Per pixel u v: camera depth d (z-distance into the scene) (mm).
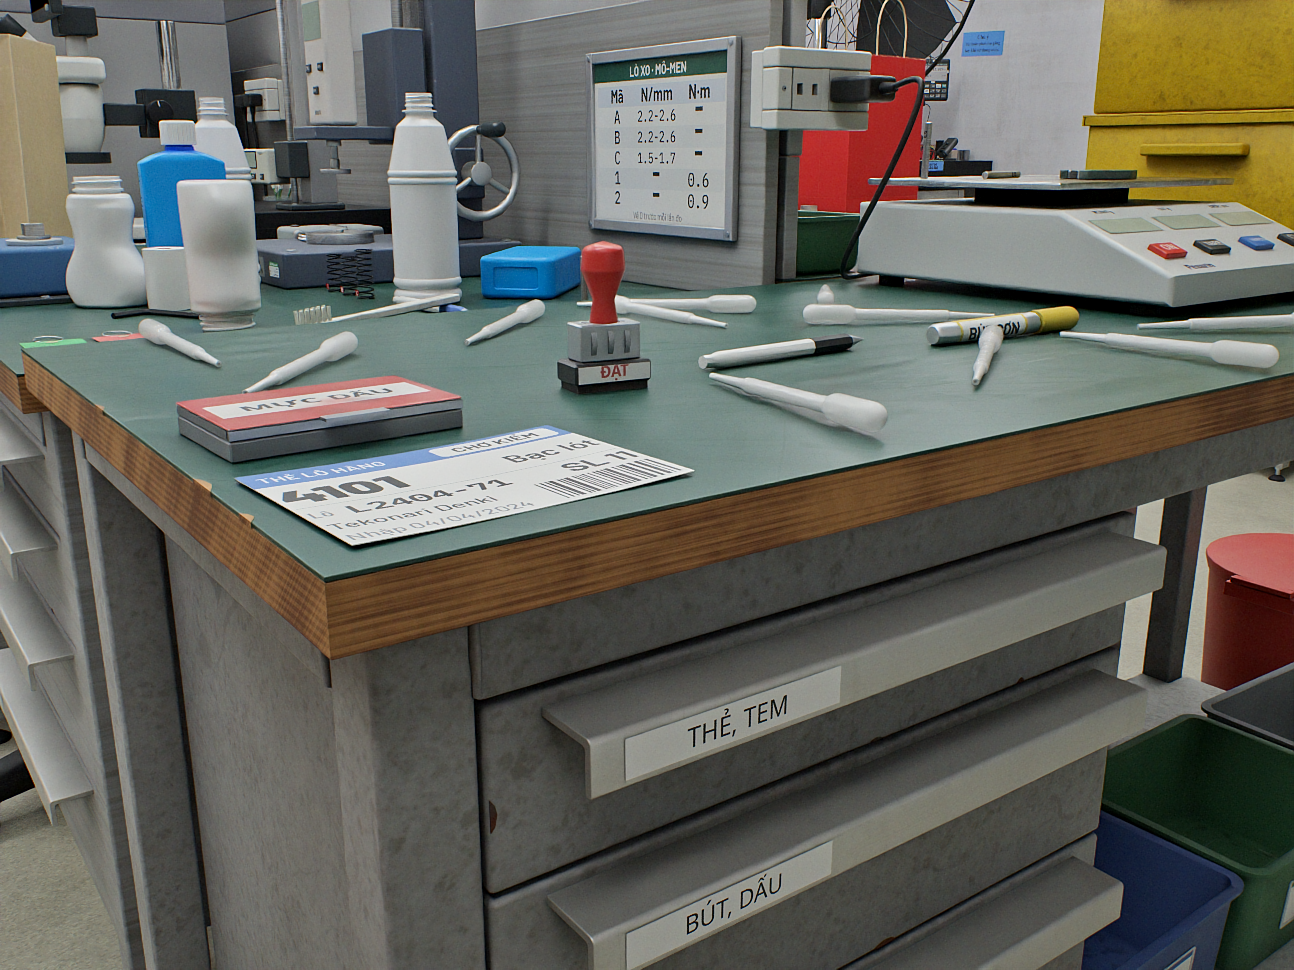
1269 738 1265
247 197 948
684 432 544
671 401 611
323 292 1266
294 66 1663
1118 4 1253
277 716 649
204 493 458
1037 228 978
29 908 1499
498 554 394
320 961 659
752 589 497
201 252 951
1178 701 1612
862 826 525
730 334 836
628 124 1301
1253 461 727
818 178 1854
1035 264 985
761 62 1079
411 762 416
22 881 1554
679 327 869
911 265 1094
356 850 441
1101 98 1286
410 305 1042
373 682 401
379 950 438
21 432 976
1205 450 690
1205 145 1184
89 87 1933
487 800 443
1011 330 811
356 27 1910
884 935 613
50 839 1649
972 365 713
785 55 1062
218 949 880
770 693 470
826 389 642
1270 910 1063
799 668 480
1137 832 1087
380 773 410
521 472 474
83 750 993
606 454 498
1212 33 1178
